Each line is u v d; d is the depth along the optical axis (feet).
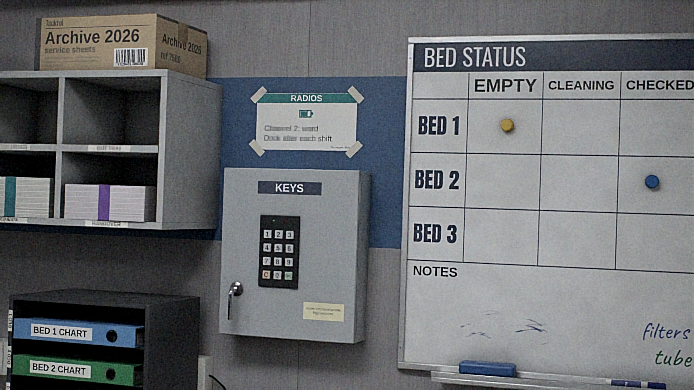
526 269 7.699
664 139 7.417
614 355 7.493
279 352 8.338
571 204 7.608
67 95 7.908
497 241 7.769
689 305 7.342
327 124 8.241
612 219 7.517
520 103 7.737
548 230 7.655
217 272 8.517
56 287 8.979
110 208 7.706
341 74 8.225
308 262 7.933
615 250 7.506
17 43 9.151
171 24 7.898
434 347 7.899
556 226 7.638
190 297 8.270
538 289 7.669
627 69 7.505
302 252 7.950
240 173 8.120
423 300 7.932
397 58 8.088
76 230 8.929
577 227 7.592
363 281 8.019
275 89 8.394
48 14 9.059
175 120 7.742
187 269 8.600
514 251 7.729
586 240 7.570
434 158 7.928
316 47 8.294
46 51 8.010
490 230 7.786
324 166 8.253
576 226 7.594
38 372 7.749
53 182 7.933
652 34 7.444
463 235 7.848
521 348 7.698
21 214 7.945
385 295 8.079
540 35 7.689
